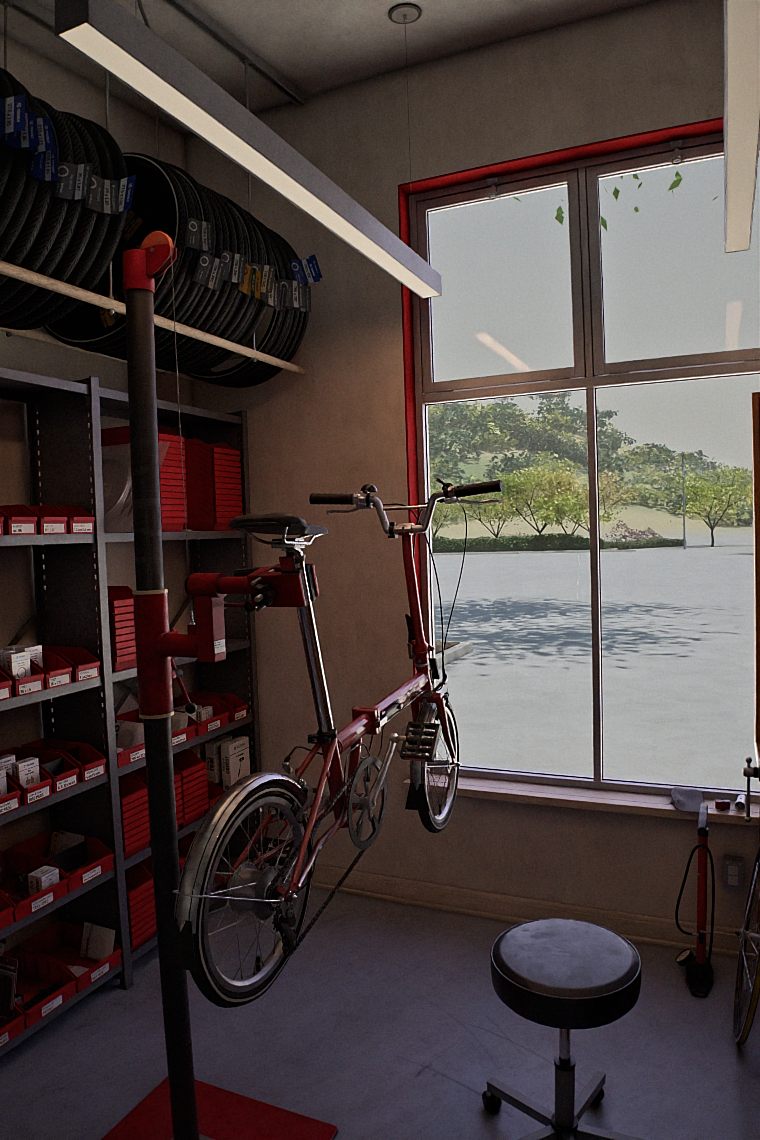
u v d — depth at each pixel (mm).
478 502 2136
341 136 3253
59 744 2718
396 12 2694
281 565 1574
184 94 1499
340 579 3368
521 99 2929
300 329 3098
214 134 1667
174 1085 1806
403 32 2844
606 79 2794
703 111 2664
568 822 3011
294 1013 2532
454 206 3186
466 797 3182
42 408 2711
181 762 3196
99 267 2128
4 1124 2010
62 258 2036
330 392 3340
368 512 3296
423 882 3277
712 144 2752
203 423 3527
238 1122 2015
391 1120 2027
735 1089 2070
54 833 2742
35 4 2465
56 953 2729
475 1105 2073
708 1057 2215
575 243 2980
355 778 1732
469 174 3062
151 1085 2181
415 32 2849
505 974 1743
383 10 2691
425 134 3098
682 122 2696
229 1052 2332
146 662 1751
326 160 3288
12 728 2682
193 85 1525
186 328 2545
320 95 3283
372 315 3239
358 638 3348
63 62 2852
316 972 2780
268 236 2928
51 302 2125
